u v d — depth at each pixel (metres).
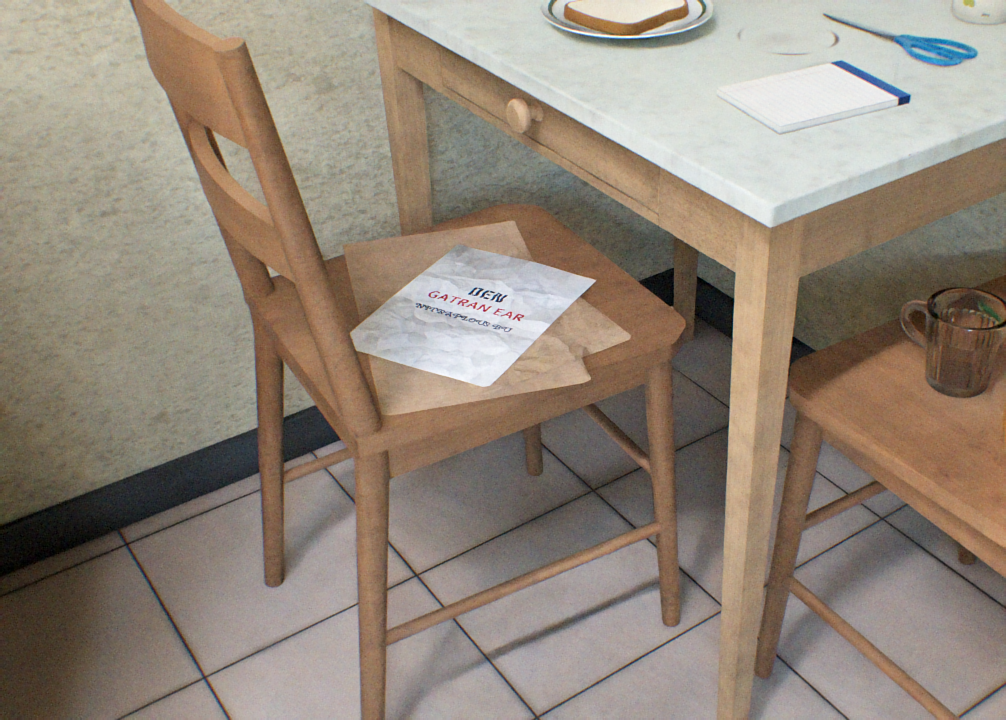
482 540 1.733
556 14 1.335
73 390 1.632
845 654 1.553
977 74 1.215
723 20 1.356
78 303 1.582
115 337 1.633
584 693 1.503
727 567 1.296
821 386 1.261
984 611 1.614
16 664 1.549
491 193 1.903
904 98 1.149
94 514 1.719
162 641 1.579
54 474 1.671
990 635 1.579
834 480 1.839
